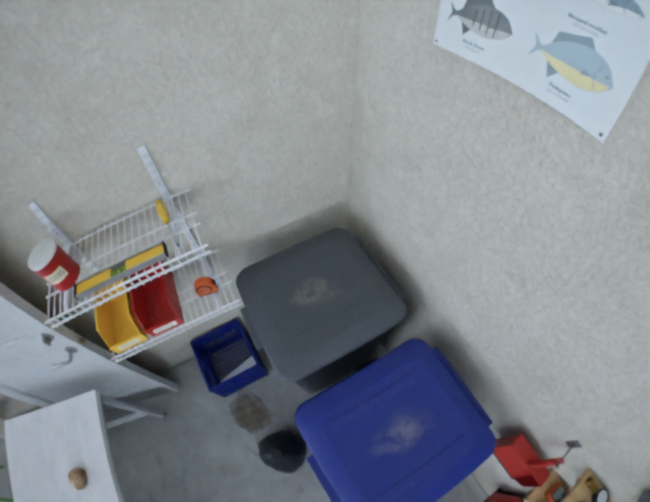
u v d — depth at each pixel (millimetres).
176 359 1697
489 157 616
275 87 822
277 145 994
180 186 895
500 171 605
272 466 1252
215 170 930
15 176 518
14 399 1372
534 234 585
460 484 1339
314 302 1048
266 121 898
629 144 324
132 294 906
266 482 1359
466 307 929
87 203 726
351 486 692
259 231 1274
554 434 695
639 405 405
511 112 511
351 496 676
